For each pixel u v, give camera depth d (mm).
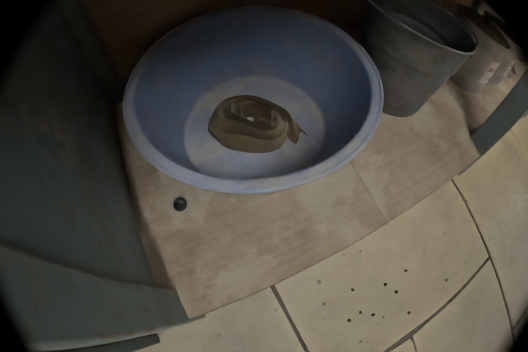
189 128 508
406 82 415
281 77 551
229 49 499
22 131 157
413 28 465
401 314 483
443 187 602
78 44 346
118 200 385
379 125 519
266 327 481
